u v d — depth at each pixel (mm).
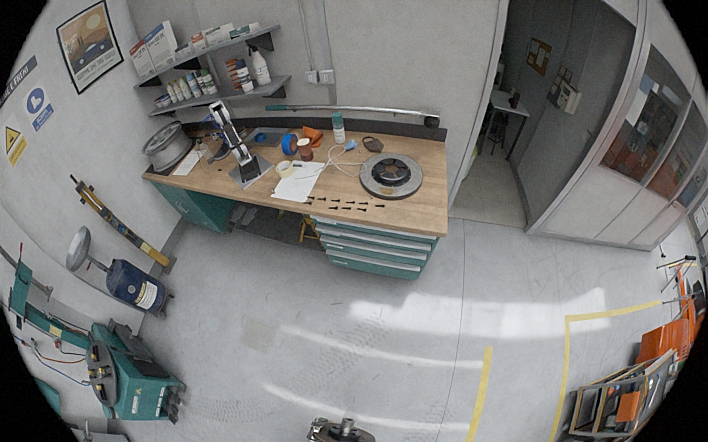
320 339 1408
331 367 1270
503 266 1615
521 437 623
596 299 1158
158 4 726
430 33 836
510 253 1680
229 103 1480
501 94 2179
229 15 891
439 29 805
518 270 1565
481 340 1267
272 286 1693
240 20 923
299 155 1315
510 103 1994
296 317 1522
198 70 1094
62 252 608
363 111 1319
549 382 869
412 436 873
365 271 1738
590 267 1384
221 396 1058
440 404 1011
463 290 1546
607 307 1050
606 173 943
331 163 1241
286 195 1112
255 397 1093
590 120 916
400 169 1084
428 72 1009
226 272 1783
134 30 854
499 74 2596
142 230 1541
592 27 567
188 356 1243
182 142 1493
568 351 975
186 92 1239
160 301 1408
